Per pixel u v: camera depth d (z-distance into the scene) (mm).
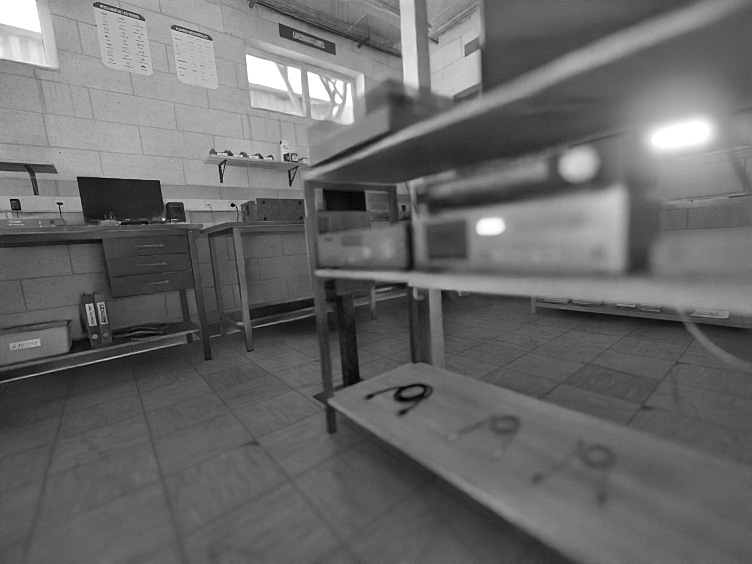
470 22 3344
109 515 940
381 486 975
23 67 2101
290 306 2924
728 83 583
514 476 782
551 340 2135
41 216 2185
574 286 534
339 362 2020
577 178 527
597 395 1404
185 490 1018
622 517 652
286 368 1985
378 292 3311
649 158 555
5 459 1254
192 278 2157
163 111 2572
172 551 811
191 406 1579
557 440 903
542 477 772
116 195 2247
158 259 2036
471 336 2341
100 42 2321
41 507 991
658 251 464
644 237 572
